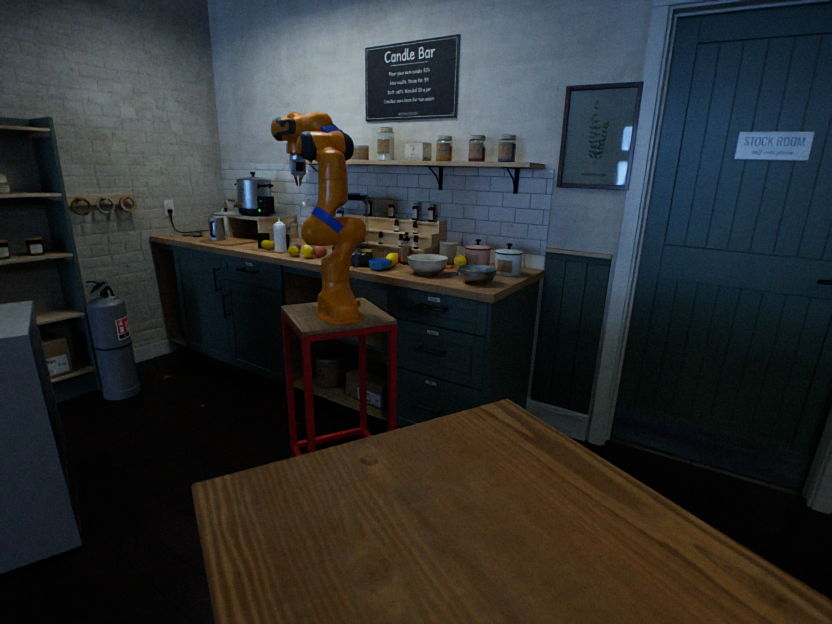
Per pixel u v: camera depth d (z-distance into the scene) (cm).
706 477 220.3
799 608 51.1
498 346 208.8
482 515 65.7
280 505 66.5
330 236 175.4
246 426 255.6
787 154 183.8
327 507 66.5
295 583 53.8
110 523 181.4
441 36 241.4
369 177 286.9
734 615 50.4
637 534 62.5
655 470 225.4
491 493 70.4
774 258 194.7
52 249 274.8
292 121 187.3
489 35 228.0
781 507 199.5
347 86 280.8
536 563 57.5
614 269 222.4
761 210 193.9
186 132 334.3
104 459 221.7
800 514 195.1
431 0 239.6
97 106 283.9
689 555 58.9
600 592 53.4
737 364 212.4
